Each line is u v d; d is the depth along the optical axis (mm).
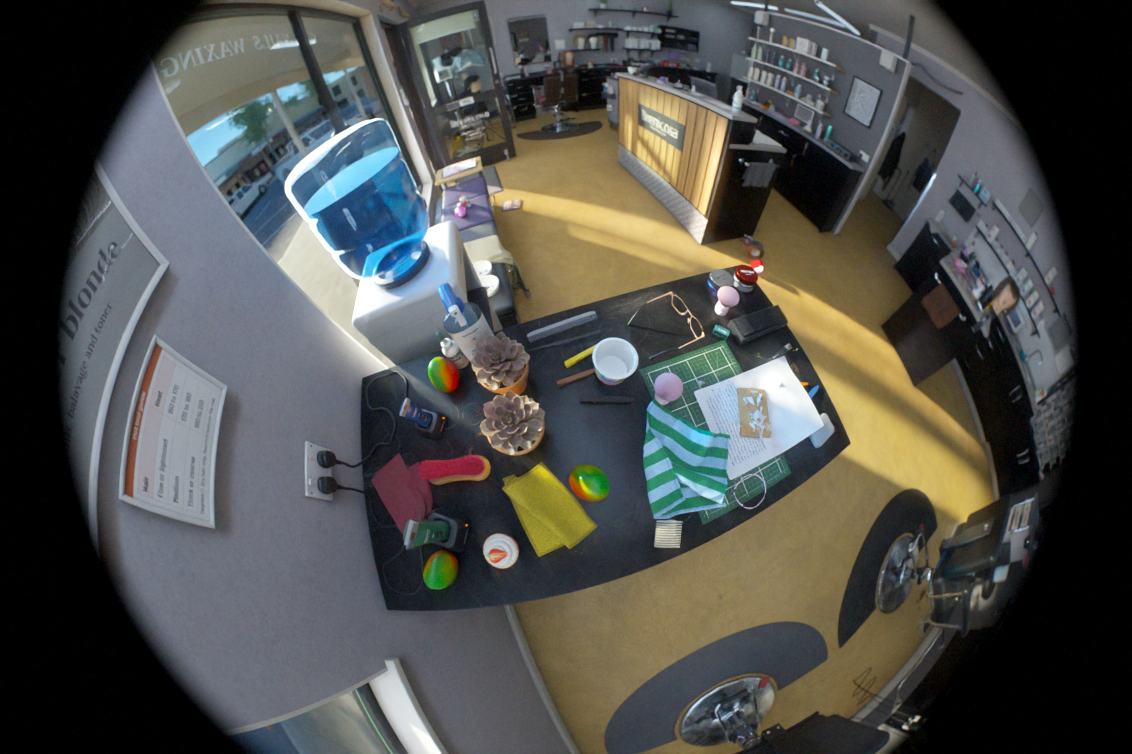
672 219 2185
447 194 1870
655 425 572
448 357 622
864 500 986
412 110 2087
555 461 558
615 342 614
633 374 634
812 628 696
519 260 2059
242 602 113
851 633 561
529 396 630
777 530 1051
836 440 493
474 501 527
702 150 1489
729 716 485
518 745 341
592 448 564
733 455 520
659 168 2080
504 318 1315
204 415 183
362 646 271
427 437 599
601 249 2044
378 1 668
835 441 492
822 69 1073
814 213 2038
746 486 486
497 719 397
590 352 661
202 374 191
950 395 1065
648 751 456
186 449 133
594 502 512
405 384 670
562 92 2866
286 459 347
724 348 641
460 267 731
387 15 886
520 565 460
